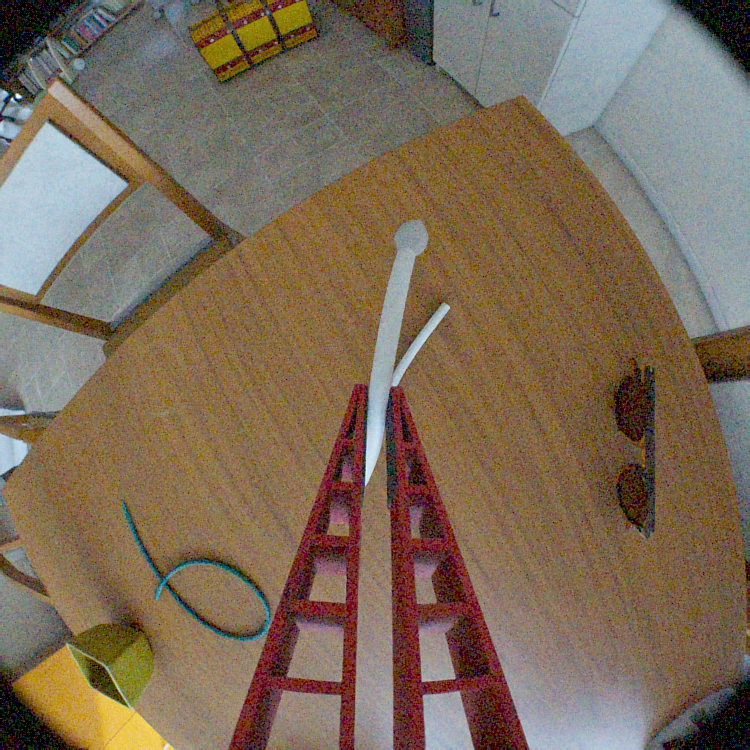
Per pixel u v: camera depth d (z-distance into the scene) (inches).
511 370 9.95
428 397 10.26
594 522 9.57
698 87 17.53
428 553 2.78
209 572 11.25
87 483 12.07
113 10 46.74
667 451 9.22
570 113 31.23
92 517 12.08
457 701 10.07
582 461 9.66
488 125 9.93
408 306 10.32
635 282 9.38
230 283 11.03
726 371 9.97
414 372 10.30
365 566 10.50
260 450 10.90
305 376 10.71
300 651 10.83
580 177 9.56
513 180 9.87
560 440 9.76
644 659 9.01
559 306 9.75
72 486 12.25
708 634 8.51
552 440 9.79
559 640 9.62
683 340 9.13
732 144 18.31
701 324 34.94
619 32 16.99
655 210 35.65
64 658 37.17
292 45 41.26
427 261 10.24
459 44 29.70
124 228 45.62
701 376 9.01
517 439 9.93
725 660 8.13
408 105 39.90
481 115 9.96
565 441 9.73
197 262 23.87
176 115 44.80
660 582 9.10
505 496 9.97
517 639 9.83
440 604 2.26
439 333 10.21
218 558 11.18
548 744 9.44
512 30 21.61
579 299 9.66
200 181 43.72
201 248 24.71
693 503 9.00
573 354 9.70
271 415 10.85
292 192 41.84
